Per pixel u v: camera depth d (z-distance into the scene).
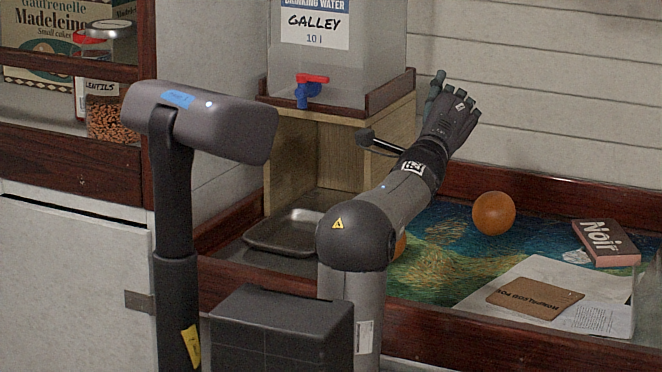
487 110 2.301
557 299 1.907
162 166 1.360
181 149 1.366
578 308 1.890
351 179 2.360
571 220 2.255
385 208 1.580
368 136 1.913
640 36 2.149
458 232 2.185
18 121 2.229
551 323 1.839
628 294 1.930
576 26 2.192
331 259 1.506
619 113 2.199
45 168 2.027
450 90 2.018
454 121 1.970
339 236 1.497
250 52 2.178
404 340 1.806
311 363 1.287
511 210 2.151
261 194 2.231
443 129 1.960
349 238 1.494
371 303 1.515
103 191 1.987
